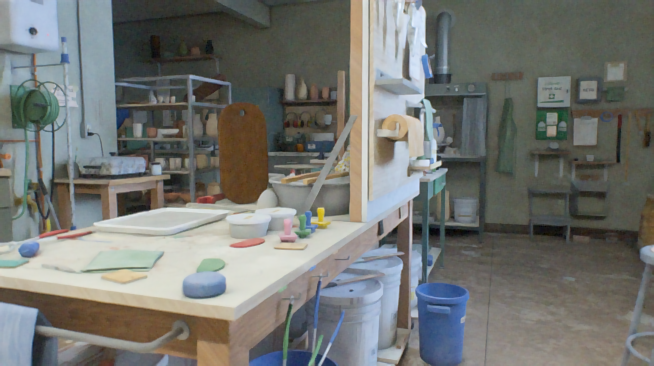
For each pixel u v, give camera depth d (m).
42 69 3.051
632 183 4.797
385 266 2.138
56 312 0.938
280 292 0.986
